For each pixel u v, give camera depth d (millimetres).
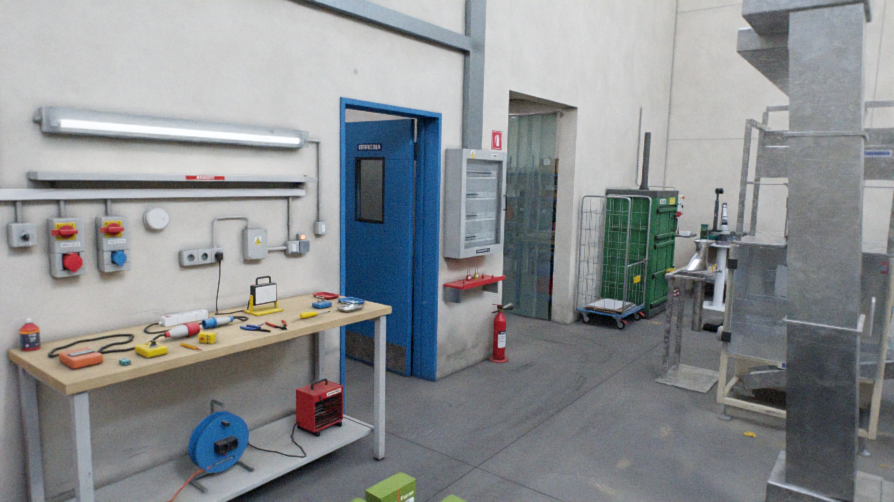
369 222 4787
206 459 2648
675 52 8472
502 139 5051
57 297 2431
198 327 2541
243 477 2745
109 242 2503
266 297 3001
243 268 3125
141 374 2151
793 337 2174
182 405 2923
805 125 2091
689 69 8376
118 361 2195
